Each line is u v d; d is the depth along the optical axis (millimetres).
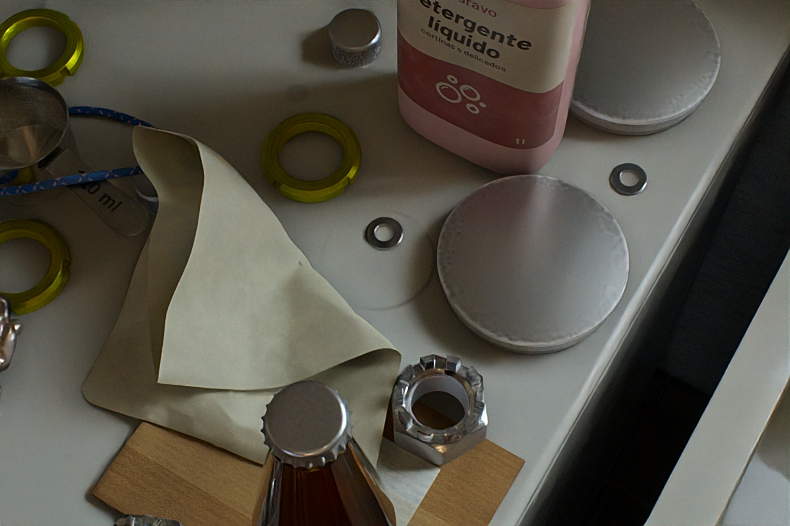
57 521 678
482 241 725
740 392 696
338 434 453
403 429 669
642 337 890
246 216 709
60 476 689
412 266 741
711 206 884
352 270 741
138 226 704
